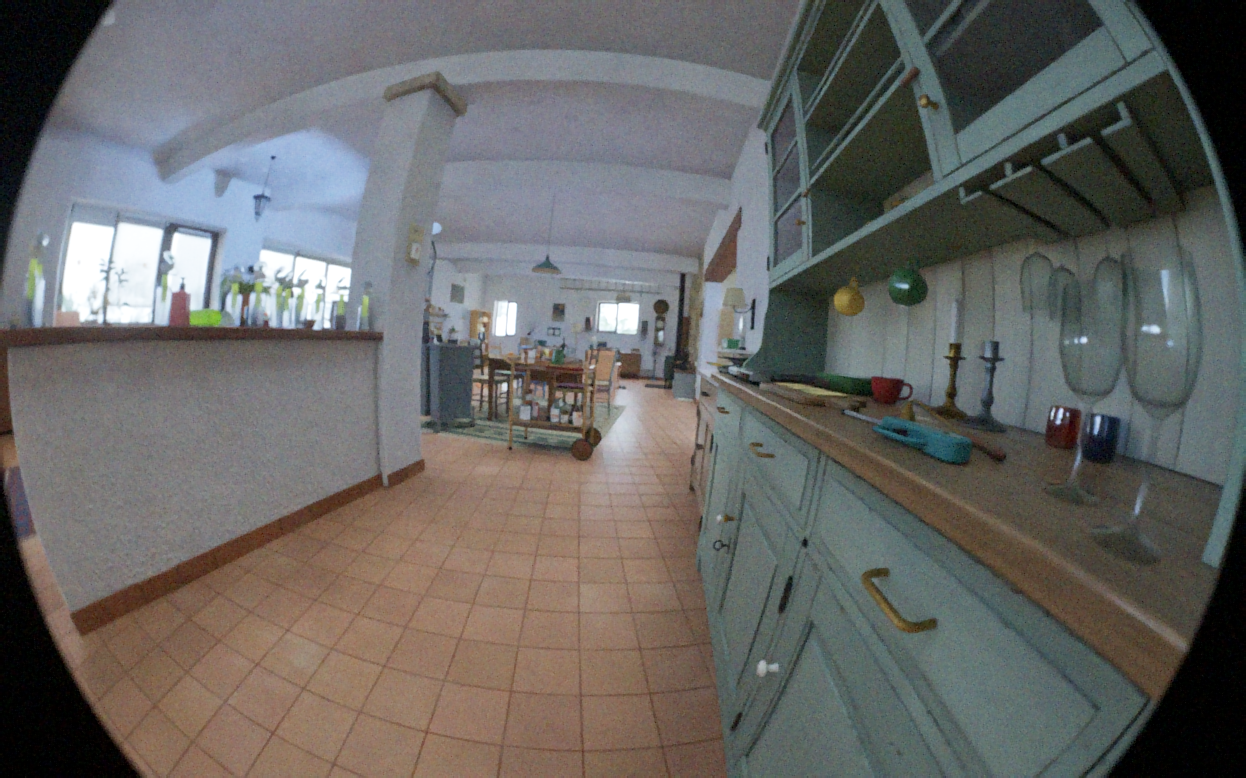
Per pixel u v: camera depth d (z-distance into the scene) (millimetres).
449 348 3434
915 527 248
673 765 546
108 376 343
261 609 689
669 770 531
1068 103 107
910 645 195
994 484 188
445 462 2620
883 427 364
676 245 7457
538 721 667
